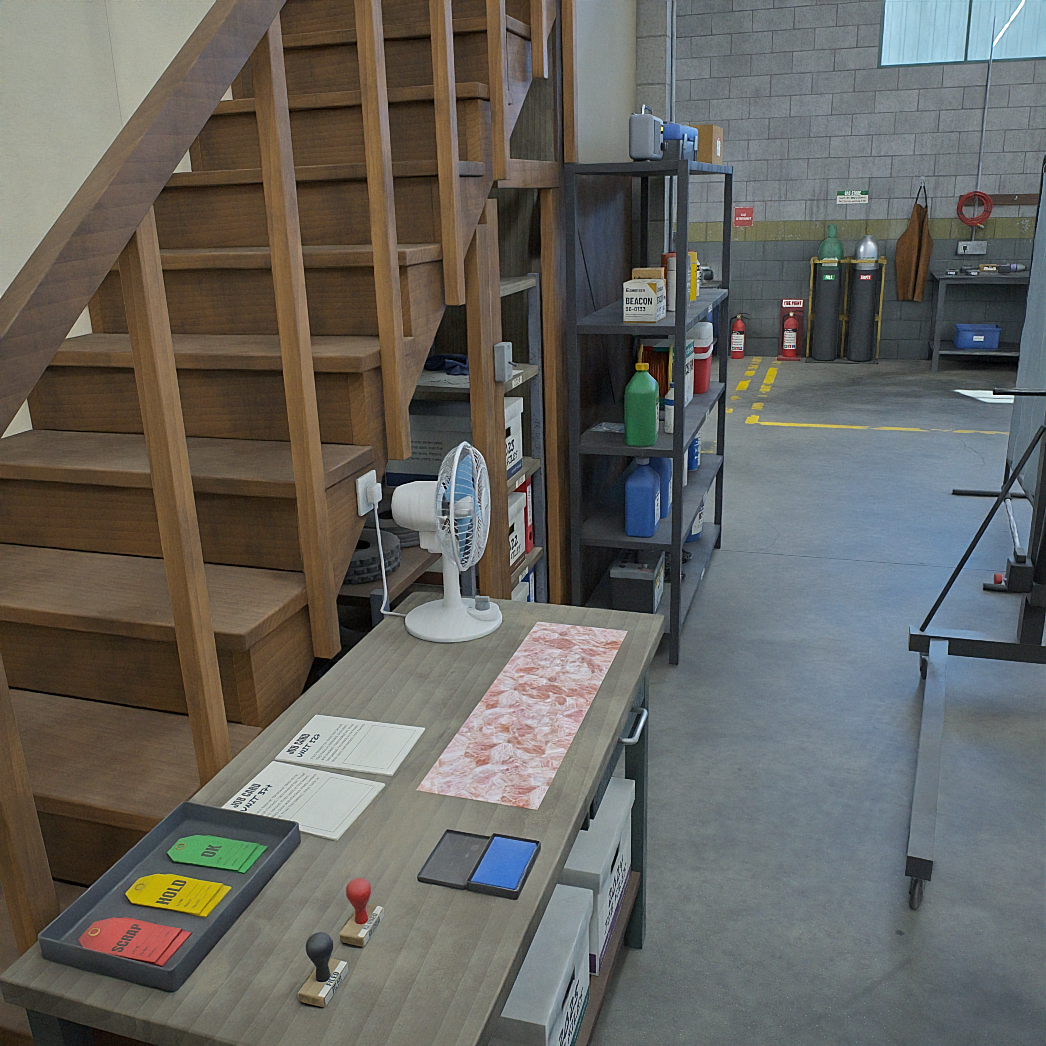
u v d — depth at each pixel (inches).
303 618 76.97
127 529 83.61
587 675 73.77
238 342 92.59
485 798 59.10
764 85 381.94
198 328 99.67
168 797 63.46
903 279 387.54
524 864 52.36
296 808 58.48
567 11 129.08
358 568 98.25
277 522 78.65
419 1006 43.99
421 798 59.37
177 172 115.48
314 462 72.73
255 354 85.19
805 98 379.01
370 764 62.83
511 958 46.64
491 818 57.25
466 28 111.63
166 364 55.91
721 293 172.23
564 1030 67.70
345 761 63.25
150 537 83.11
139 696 74.84
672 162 126.37
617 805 82.97
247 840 55.65
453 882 51.80
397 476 130.86
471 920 49.18
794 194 391.08
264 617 70.88
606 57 154.20
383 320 84.24
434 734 66.42
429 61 115.29
